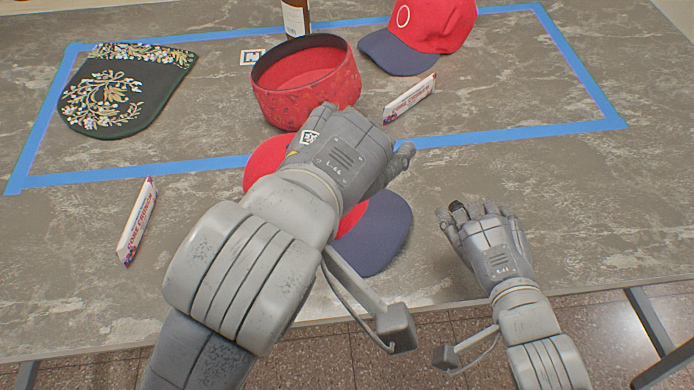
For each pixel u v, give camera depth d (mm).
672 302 1471
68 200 803
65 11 1184
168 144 880
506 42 1051
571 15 1111
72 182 828
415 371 1362
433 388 1331
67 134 905
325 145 368
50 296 691
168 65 998
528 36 1063
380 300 313
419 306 666
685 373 1337
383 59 982
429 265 706
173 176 831
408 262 710
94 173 840
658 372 1194
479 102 929
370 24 1110
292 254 247
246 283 234
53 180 832
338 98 819
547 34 1066
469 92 949
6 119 937
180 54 1019
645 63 991
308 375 1363
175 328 263
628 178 799
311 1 1181
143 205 748
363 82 978
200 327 263
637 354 1374
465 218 628
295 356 1398
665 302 1472
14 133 911
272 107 828
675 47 1023
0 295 695
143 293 690
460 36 1008
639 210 758
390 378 1351
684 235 726
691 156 826
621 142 852
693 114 892
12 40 1110
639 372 1343
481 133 876
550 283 682
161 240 747
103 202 798
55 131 911
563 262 703
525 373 472
